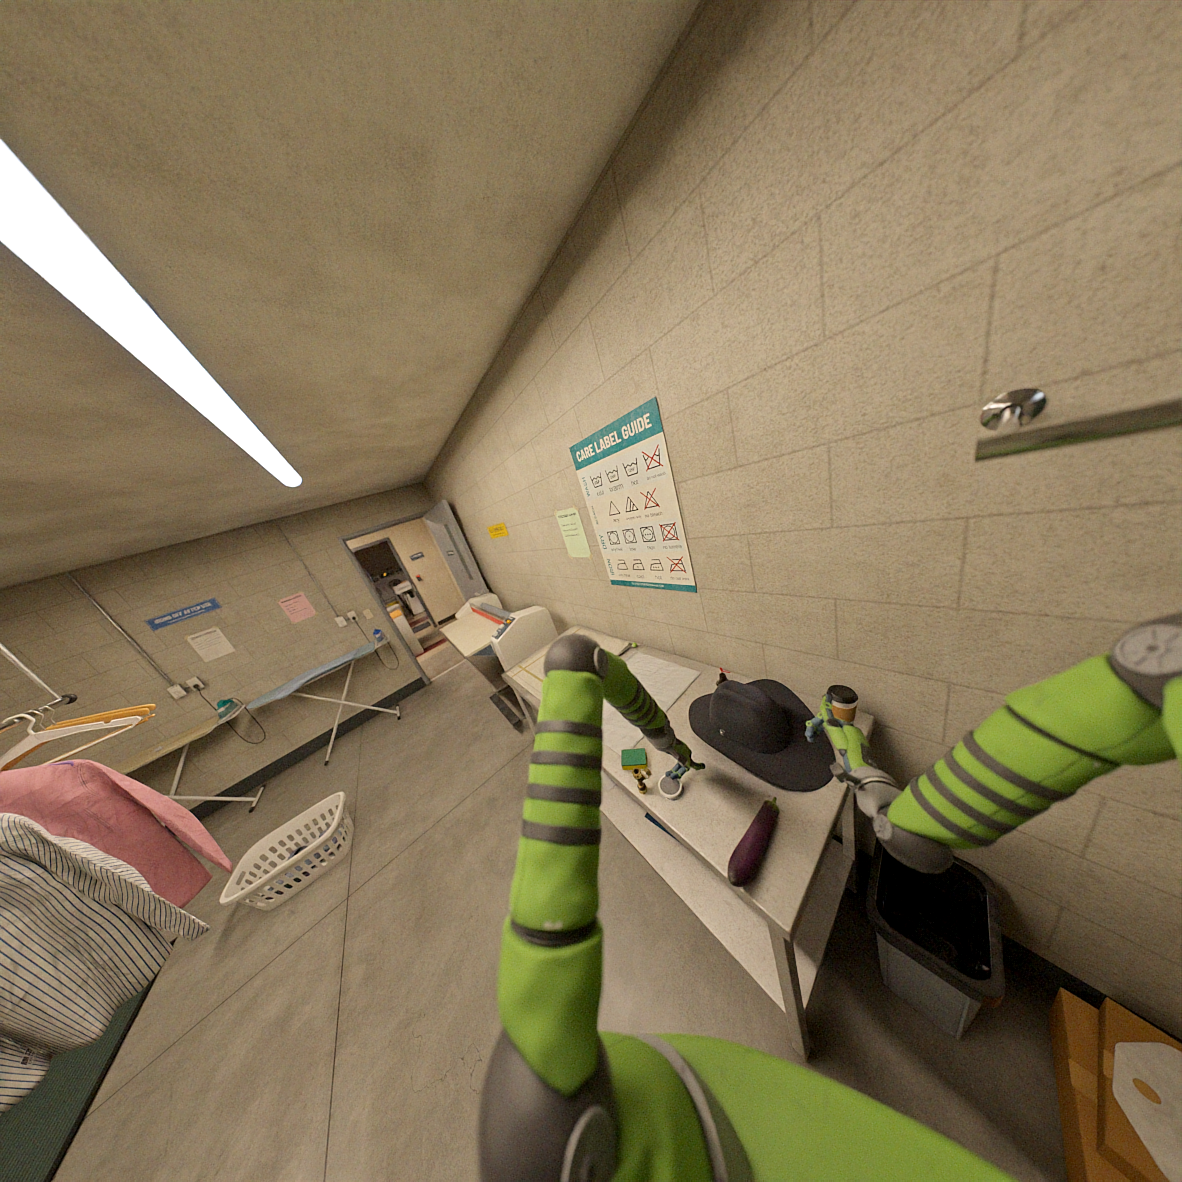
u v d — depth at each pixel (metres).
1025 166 0.393
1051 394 0.447
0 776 0.842
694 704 1.058
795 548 0.807
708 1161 0.266
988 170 0.411
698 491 0.949
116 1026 1.475
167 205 0.547
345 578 3.313
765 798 0.728
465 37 0.480
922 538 0.616
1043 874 0.710
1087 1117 0.615
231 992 1.456
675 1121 0.264
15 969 0.726
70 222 0.482
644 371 0.910
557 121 0.629
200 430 1.210
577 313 0.998
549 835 0.312
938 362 0.509
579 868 0.302
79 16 0.362
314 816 2.089
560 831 0.312
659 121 0.640
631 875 1.358
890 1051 0.816
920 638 0.690
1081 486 0.461
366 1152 0.938
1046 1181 0.639
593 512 1.393
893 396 0.563
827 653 0.866
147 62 0.406
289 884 1.803
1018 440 0.318
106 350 0.764
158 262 0.624
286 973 1.453
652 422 0.960
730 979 1.010
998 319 0.452
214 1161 1.017
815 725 0.657
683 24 0.553
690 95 0.590
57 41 0.372
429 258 0.830
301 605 3.117
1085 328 0.409
